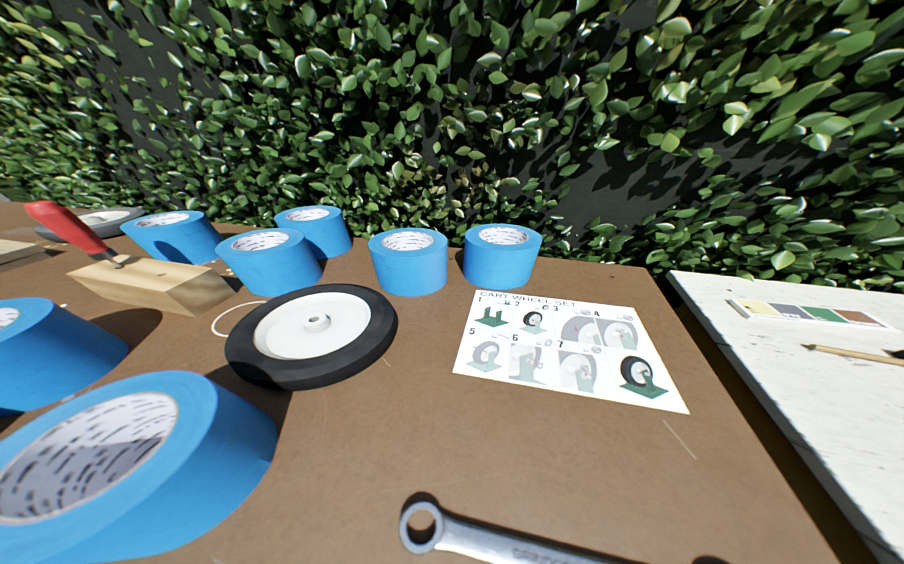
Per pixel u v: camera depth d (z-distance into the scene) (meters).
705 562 0.177
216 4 0.413
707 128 0.393
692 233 0.474
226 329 0.369
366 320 0.349
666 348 0.336
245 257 0.368
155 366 0.315
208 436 0.169
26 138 0.726
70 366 0.277
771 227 0.426
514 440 0.243
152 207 0.859
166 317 0.391
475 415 0.263
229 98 0.532
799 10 0.285
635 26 0.336
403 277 0.397
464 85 0.411
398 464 0.227
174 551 0.183
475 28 0.346
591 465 0.226
